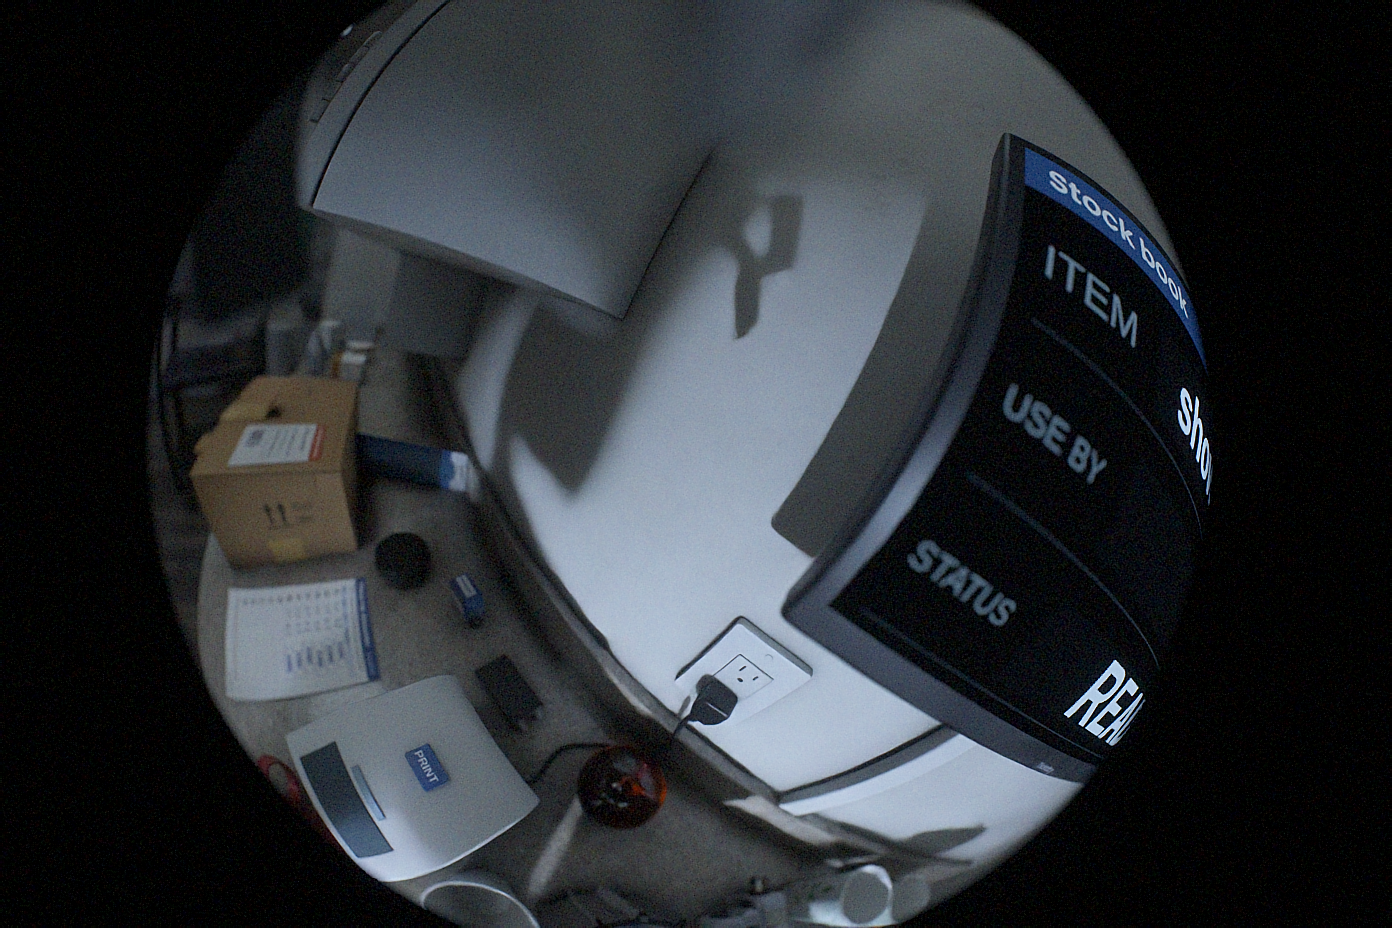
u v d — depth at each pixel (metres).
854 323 0.132
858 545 0.077
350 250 0.577
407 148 0.050
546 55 0.053
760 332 0.164
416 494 0.375
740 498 0.174
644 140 0.131
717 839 0.115
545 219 0.128
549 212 0.127
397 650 0.171
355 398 0.290
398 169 0.054
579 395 0.262
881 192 0.110
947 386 0.061
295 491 0.138
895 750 0.097
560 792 0.132
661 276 0.205
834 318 0.138
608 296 0.200
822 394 0.145
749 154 0.155
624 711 0.221
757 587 0.167
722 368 0.179
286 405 0.166
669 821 0.131
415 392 0.645
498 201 0.102
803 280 0.146
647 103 0.110
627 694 0.216
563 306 0.282
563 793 0.132
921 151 0.086
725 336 0.177
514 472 0.350
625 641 0.239
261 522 0.098
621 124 0.113
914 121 0.080
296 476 0.137
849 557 0.078
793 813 0.113
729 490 0.178
